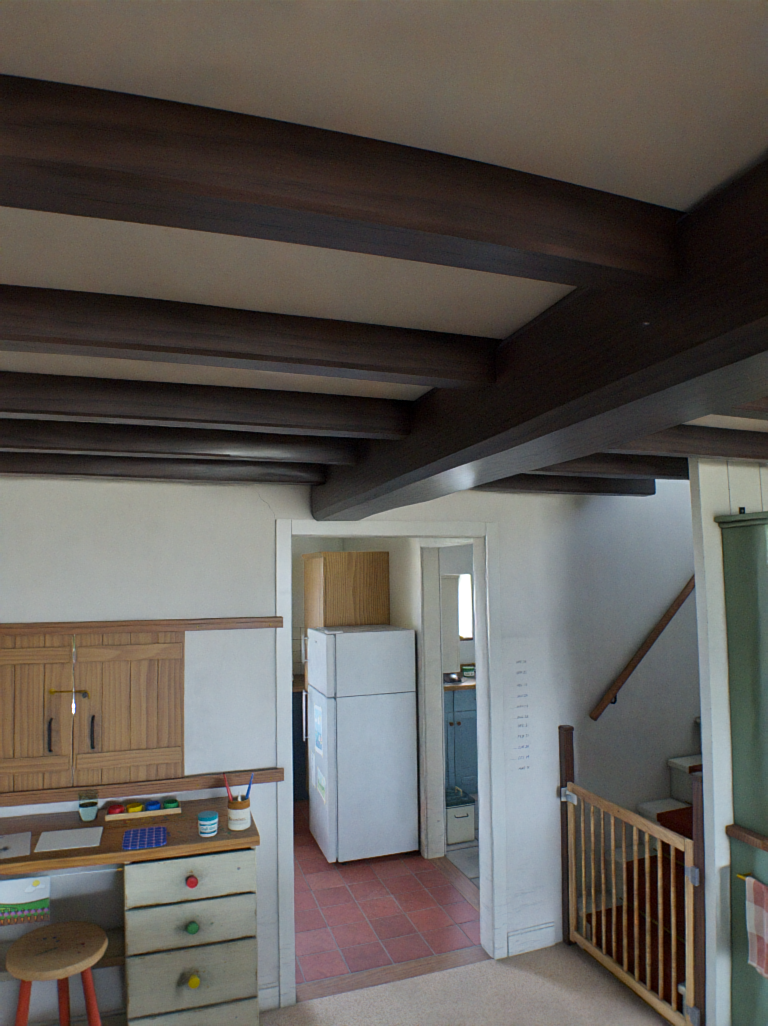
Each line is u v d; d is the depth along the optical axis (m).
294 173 0.617
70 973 1.829
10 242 0.830
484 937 2.914
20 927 2.244
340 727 3.885
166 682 2.474
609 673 3.177
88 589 2.442
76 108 0.556
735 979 2.094
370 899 3.415
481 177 0.687
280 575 2.677
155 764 2.431
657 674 3.274
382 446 1.859
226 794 2.533
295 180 0.616
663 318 0.805
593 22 0.502
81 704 2.367
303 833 4.340
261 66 0.548
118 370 1.376
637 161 0.686
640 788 3.176
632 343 0.861
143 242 0.846
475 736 5.092
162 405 1.457
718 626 2.229
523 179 0.706
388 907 3.325
